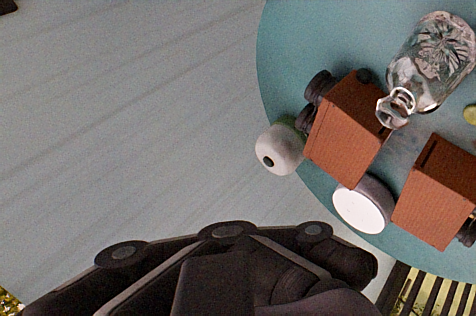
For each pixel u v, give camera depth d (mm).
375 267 127
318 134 414
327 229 136
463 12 337
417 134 445
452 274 596
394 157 485
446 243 435
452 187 382
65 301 79
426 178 384
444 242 435
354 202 505
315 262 124
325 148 423
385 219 505
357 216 522
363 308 93
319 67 447
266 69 488
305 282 103
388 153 485
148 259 101
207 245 110
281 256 112
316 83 396
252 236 121
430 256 589
